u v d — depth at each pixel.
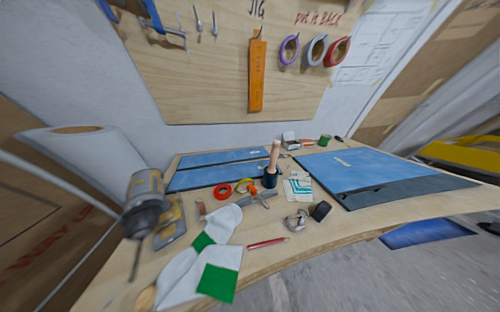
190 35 0.493
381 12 0.670
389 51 0.797
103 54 0.488
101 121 0.590
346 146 0.980
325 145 0.942
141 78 0.536
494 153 1.213
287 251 0.351
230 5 0.484
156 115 0.622
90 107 0.558
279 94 0.721
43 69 0.491
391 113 1.316
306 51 0.597
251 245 0.351
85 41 0.470
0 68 0.483
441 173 0.700
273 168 0.495
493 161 1.220
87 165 0.485
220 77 0.588
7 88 0.506
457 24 0.957
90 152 0.466
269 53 0.593
